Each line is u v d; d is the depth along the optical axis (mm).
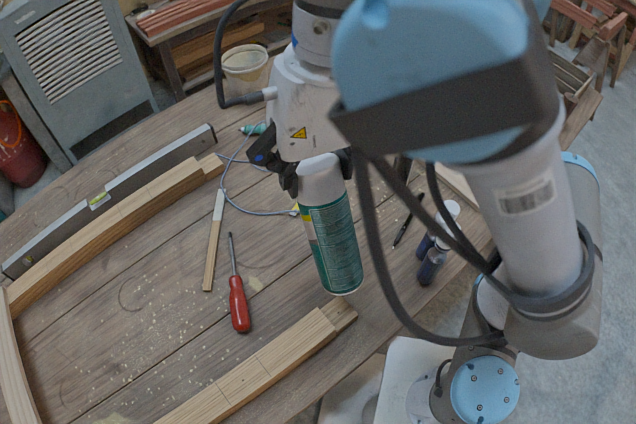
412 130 101
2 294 498
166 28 1561
